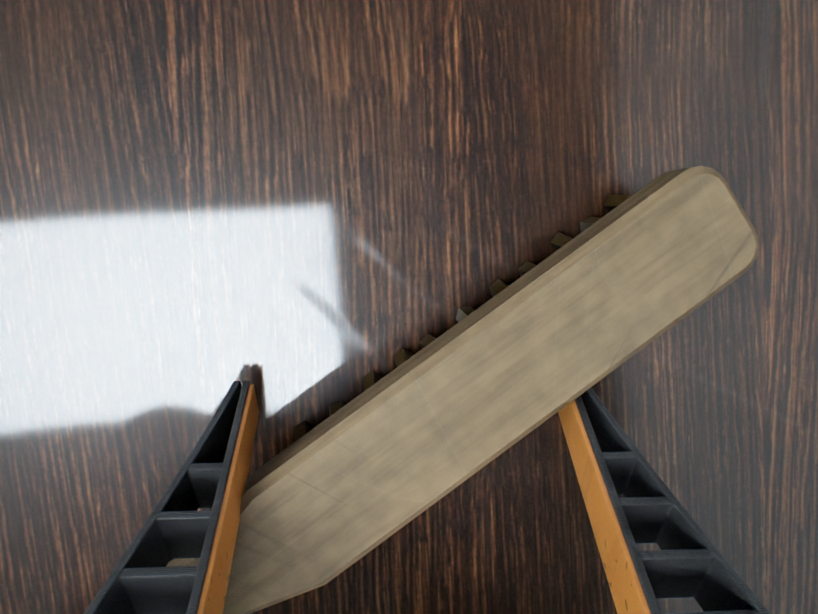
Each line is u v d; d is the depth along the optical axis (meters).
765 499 0.201
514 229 0.181
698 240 0.154
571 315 0.152
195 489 0.147
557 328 0.152
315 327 0.177
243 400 0.160
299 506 0.149
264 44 0.168
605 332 0.154
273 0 0.167
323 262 0.176
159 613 0.130
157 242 0.170
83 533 0.176
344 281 0.177
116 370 0.172
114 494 0.176
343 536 0.151
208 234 0.171
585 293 0.152
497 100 0.177
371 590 0.188
